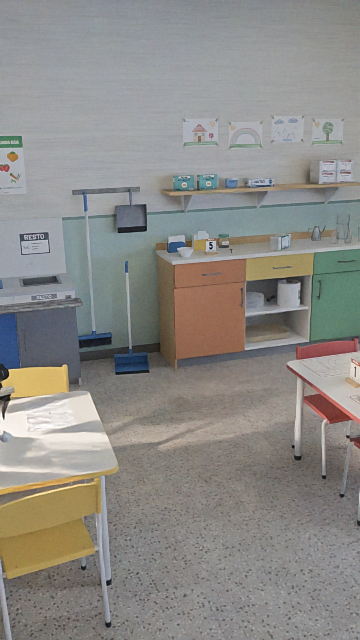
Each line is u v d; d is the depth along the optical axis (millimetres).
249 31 4740
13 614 2431
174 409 4184
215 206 5069
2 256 4632
